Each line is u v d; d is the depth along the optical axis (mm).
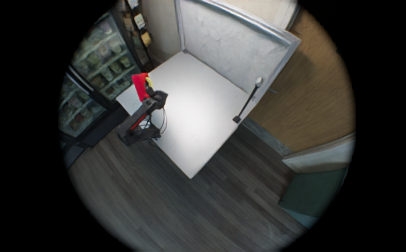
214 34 1039
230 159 1837
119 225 1440
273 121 1503
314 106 990
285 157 1795
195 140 1064
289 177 1754
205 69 1362
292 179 1739
